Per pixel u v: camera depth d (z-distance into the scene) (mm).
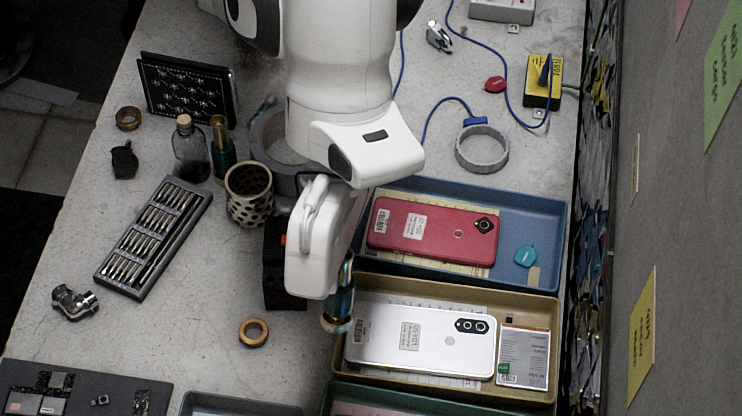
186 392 1041
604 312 878
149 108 1274
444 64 1333
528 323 1118
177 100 1246
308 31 773
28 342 1105
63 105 2380
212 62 1332
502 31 1367
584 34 1395
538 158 1249
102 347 1102
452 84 1314
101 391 1065
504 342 1100
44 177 2266
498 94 1305
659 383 654
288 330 1115
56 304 1117
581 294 1029
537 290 1115
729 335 514
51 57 2463
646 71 882
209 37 1357
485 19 1374
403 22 901
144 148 1253
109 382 1071
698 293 589
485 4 1352
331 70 785
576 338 1013
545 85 1278
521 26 1372
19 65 2421
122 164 1209
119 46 2485
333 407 1061
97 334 1111
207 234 1184
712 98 623
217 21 1373
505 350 1095
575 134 1270
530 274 1152
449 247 1161
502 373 1080
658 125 790
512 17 1363
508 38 1360
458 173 1235
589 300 970
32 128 2342
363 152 793
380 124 817
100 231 1185
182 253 1169
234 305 1132
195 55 1338
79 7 2557
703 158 626
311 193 810
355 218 907
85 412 1052
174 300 1135
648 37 898
